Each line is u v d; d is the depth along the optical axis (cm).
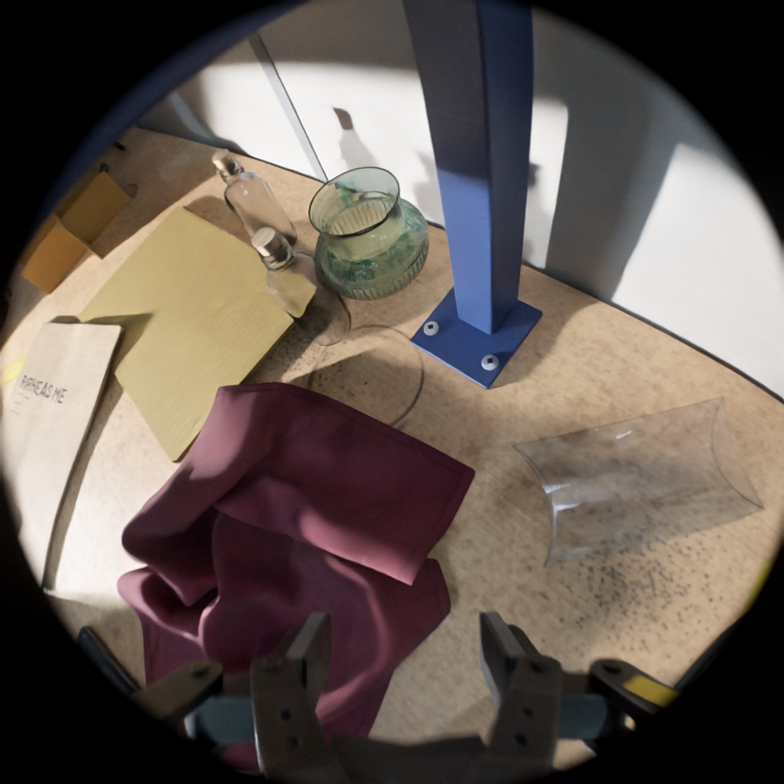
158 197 45.2
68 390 34.3
